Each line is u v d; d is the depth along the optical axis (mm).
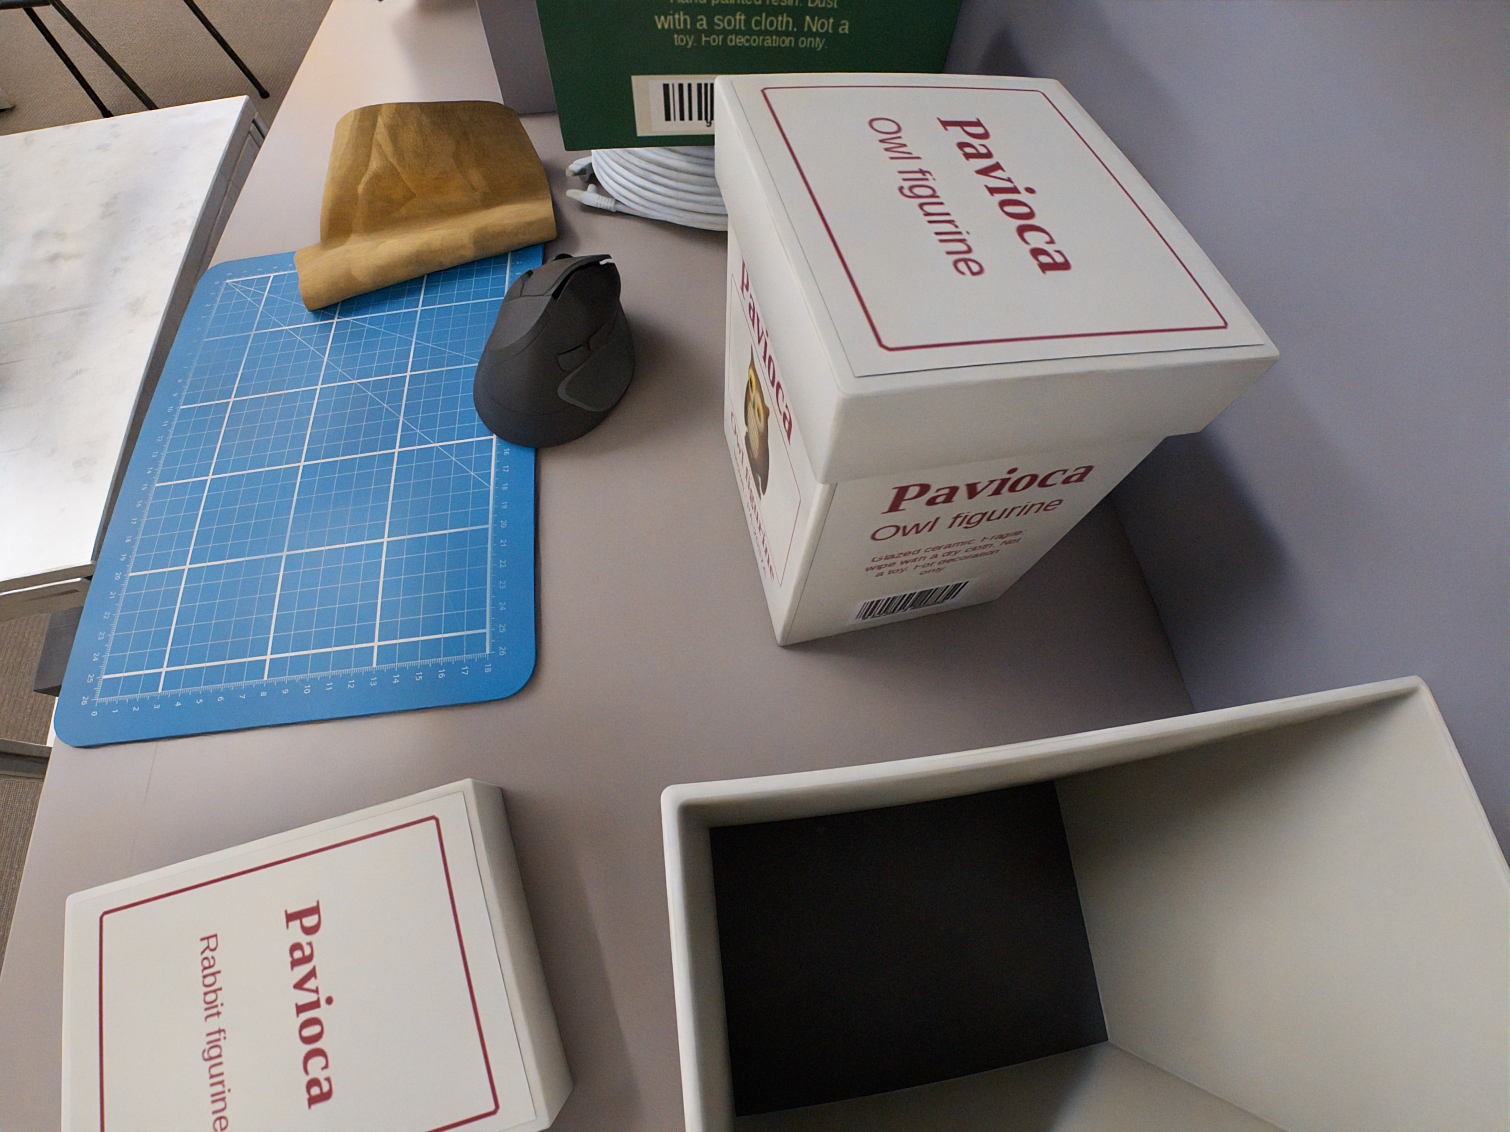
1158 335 119
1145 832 174
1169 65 212
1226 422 220
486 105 321
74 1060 149
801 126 140
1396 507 161
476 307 314
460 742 228
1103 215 136
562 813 221
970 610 267
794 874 208
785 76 151
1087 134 152
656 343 315
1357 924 107
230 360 290
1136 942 178
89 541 319
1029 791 225
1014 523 188
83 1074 148
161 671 224
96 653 224
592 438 288
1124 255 130
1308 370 183
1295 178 174
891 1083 182
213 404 278
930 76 158
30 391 359
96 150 473
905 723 245
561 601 254
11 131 1421
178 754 214
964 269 121
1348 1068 107
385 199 324
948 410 115
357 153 308
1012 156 143
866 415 111
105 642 226
